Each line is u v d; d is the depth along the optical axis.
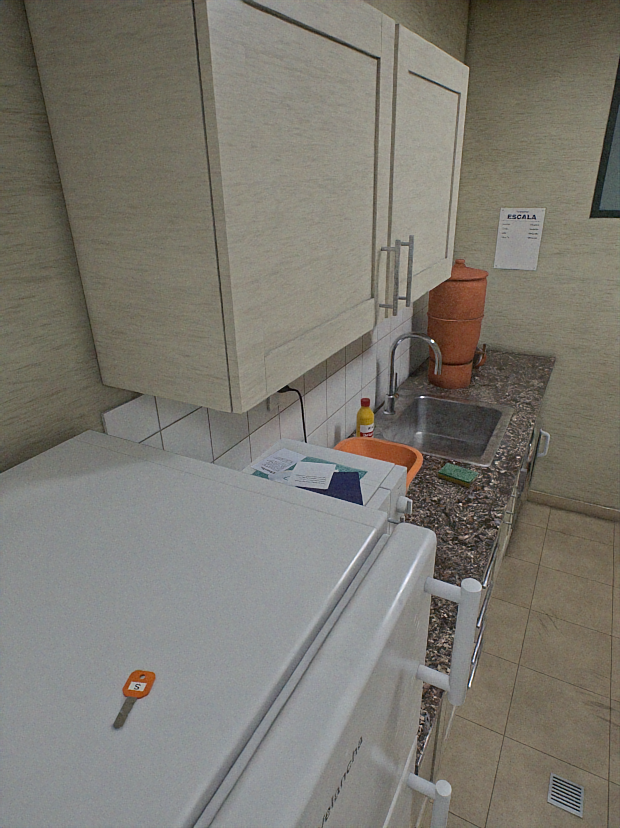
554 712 1.928
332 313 1.025
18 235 0.746
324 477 1.222
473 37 2.412
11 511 0.664
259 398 0.828
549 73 2.330
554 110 2.373
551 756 1.785
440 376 2.403
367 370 2.047
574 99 2.324
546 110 2.387
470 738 1.847
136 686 0.430
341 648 0.468
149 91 0.655
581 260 2.548
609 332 2.610
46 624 0.495
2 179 0.712
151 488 0.706
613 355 2.641
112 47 0.656
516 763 1.767
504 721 1.901
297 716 0.410
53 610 0.511
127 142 0.701
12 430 0.791
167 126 0.662
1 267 0.733
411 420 2.302
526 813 1.630
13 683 0.438
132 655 0.461
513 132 2.479
